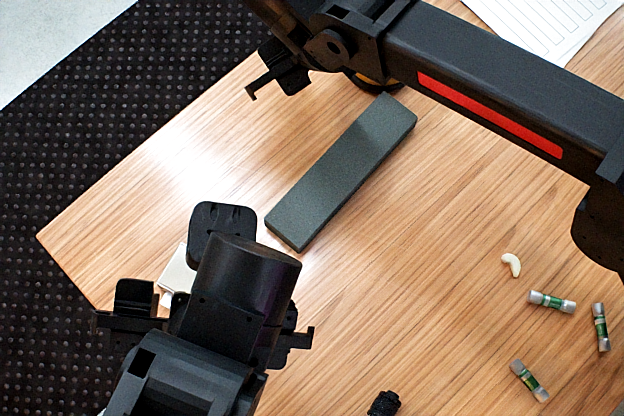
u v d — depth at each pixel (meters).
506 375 0.771
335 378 0.767
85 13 1.967
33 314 1.708
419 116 0.861
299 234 0.787
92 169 1.825
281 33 0.637
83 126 1.860
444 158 0.845
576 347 0.782
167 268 0.768
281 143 0.846
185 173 0.832
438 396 0.763
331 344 0.778
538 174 0.843
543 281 0.804
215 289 0.457
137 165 0.833
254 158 0.839
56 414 1.638
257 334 0.448
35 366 1.671
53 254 0.799
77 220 0.812
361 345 0.778
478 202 0.830
